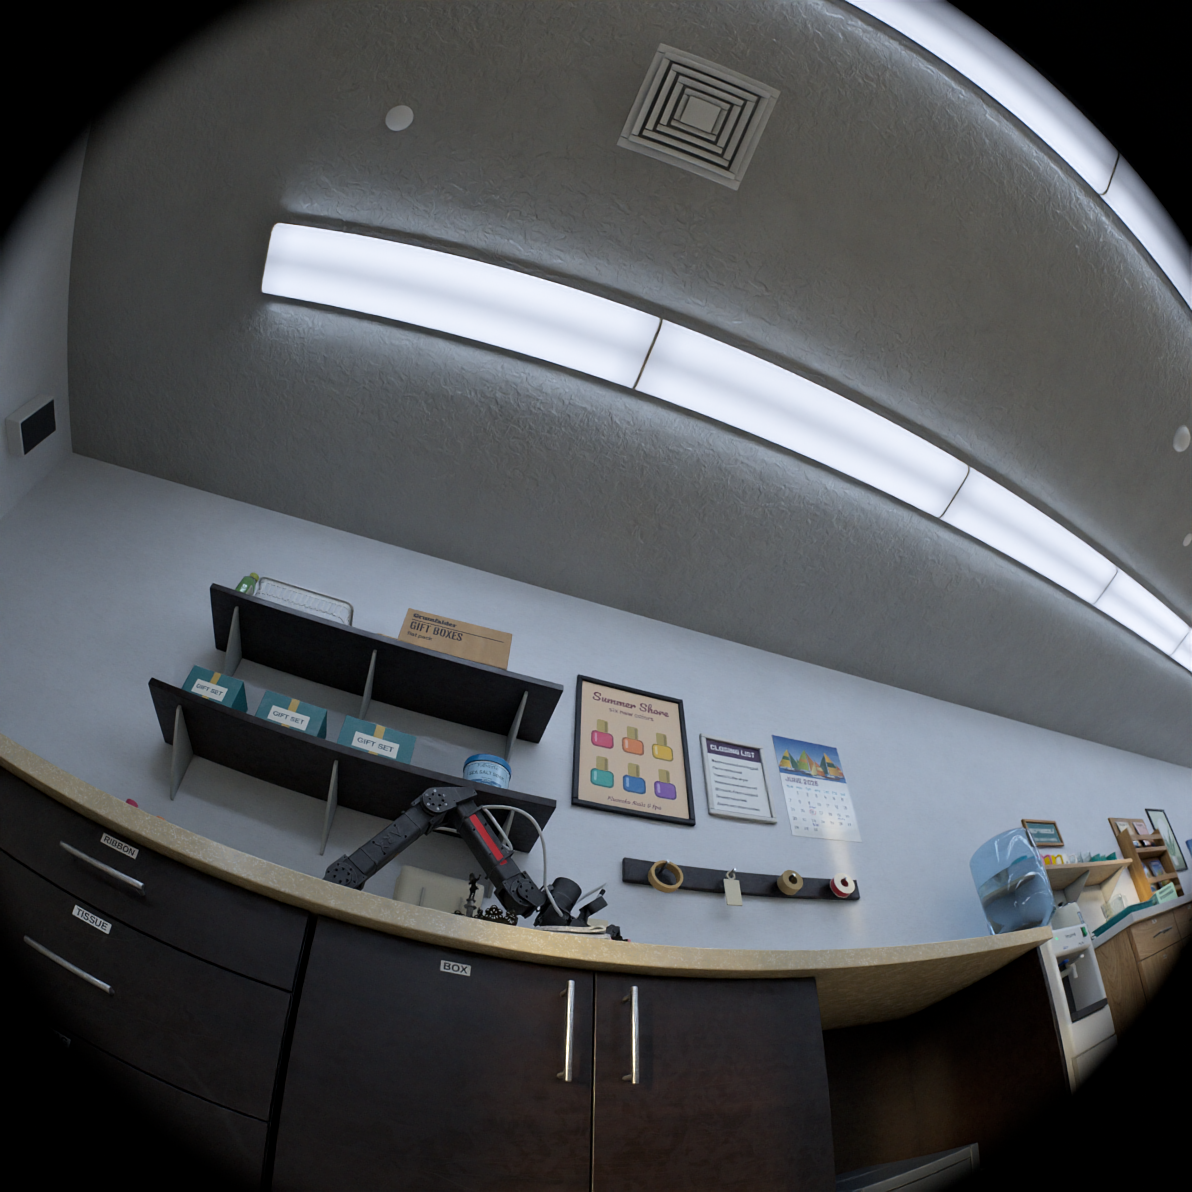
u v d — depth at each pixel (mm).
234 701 1293
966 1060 1008
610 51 1182
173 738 1269
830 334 1693
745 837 1733
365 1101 524
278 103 1204
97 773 1125
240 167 1321
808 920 1552
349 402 1857
